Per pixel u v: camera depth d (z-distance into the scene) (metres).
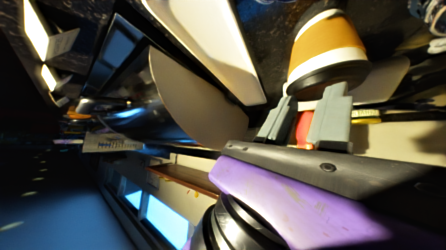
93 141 0.870
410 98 0.255
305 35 0.103
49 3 0.101
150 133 0.237
